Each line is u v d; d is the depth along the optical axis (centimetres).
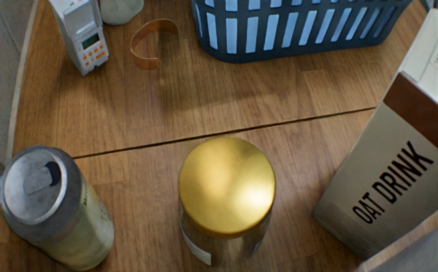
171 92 38.8
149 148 35.5
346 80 40.2
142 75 39.9
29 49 42.1
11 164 22.0
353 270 29.7
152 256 30.3
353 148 22.0
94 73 40.0
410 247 20.5
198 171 24.1
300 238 31.3
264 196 23.3
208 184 23.7
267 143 36.0
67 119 36.9
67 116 37.1
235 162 24.5
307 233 31.6
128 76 39.8
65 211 21.0
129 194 33.1
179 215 28.8
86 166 34.3
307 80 40.0
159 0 46.2
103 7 41.9
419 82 15.6
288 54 41.3
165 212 32.3
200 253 27.1
